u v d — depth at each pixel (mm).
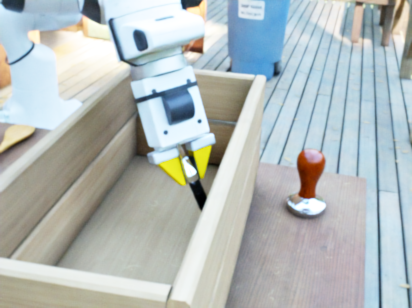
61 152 605
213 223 456
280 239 757
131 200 766
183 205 762
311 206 812
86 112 664
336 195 877
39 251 576
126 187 798
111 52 4312
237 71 3845
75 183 660
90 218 719
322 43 4945
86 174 686
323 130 3118
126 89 804
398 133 3139
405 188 2542
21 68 1340
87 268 625
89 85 3585
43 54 1353
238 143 602
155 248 668
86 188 690
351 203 857
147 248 667
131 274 620
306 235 769
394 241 2141
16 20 1283
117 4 607
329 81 3947
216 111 843
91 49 4342
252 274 684
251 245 740
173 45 597
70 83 3591
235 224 614
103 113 721
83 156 669
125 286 377
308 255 726
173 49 628
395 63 4488
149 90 621
